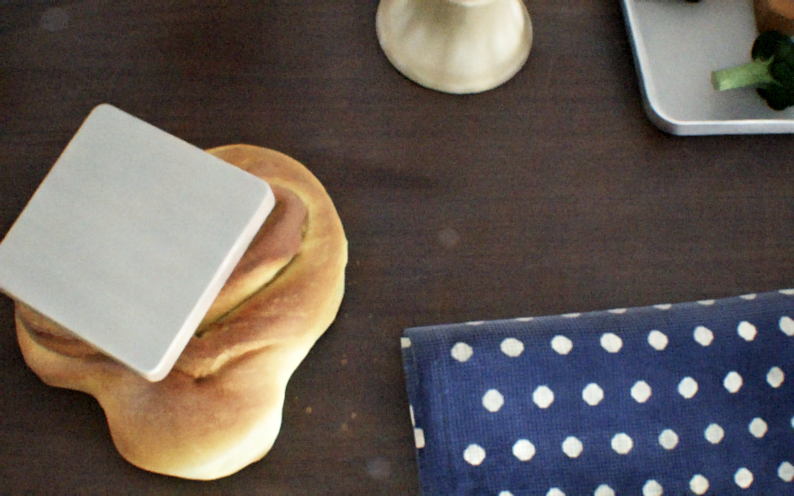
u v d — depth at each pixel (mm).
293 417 552
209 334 519
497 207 606
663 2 667
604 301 590
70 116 607
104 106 488
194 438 510
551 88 639
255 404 517
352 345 569
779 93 618
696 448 555
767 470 554
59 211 470
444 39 615
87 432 540
